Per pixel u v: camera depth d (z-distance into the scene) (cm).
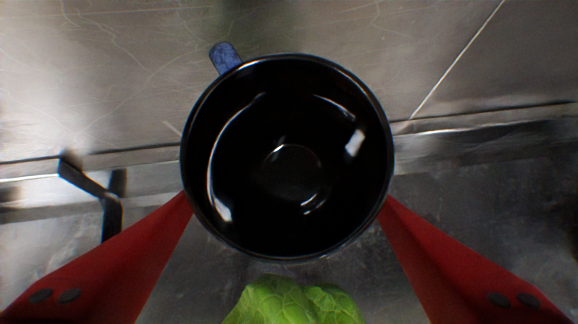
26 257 38.0
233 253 39.1
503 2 22.0
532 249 40.7
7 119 26.1
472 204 43.0
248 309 28.3
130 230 10.0
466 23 23.4
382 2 20.4
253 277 38.0
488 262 8.4
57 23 18.6
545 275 39.4
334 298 30.2
